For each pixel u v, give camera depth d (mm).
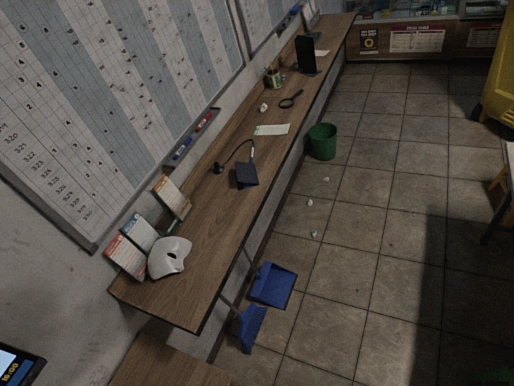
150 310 1000
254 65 1719
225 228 1168
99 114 884
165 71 1096
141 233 1085
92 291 965
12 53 655
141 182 1074
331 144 2553
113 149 947
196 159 1369
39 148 744
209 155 1425
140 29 966
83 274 927
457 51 3175
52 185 788
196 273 1059
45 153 759
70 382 925
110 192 961
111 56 888
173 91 1150
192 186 1342
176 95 1168
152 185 1147
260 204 1209
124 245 1027
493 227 1720
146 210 1137
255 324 1798
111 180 958
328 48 2023
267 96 1768
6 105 662
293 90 1747
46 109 744
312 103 1631
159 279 1077
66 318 890
